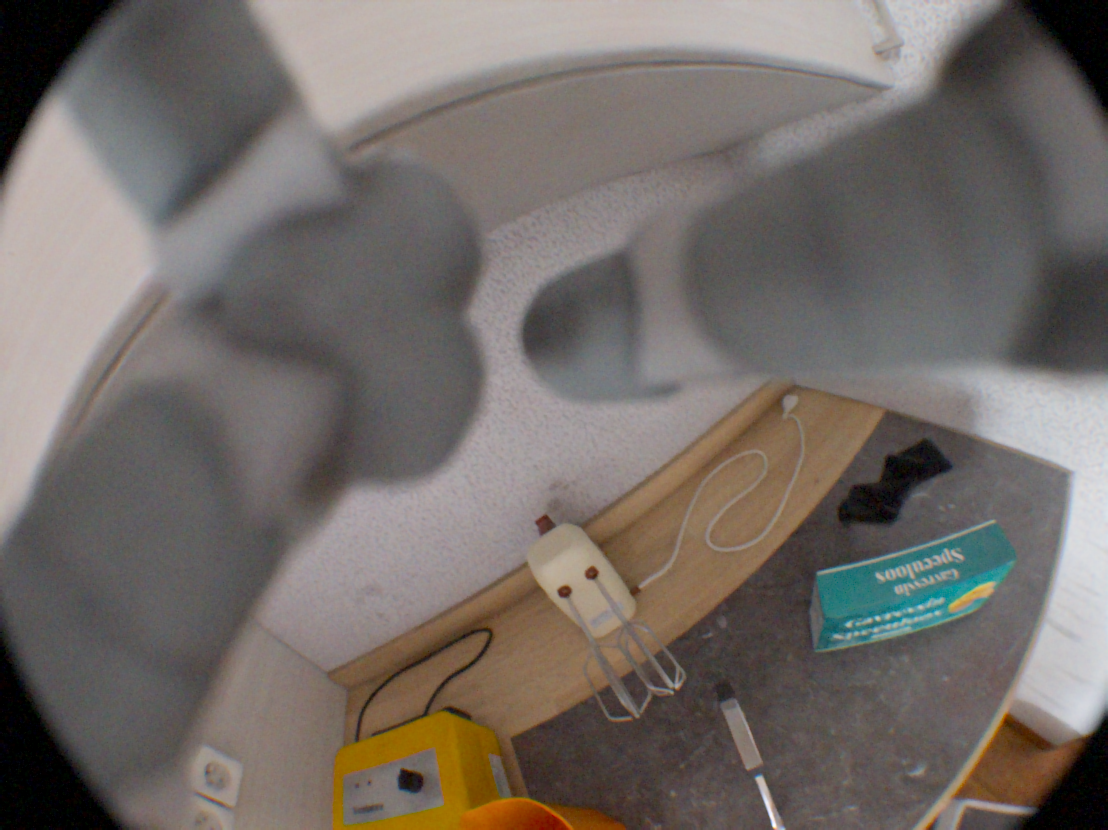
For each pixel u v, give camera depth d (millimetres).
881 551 296
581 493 538
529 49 78
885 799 88
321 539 396
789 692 235
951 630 168
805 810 123
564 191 354
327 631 429
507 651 444
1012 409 226
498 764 264
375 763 229
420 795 189
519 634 465
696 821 160
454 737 254
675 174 451
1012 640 106
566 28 79
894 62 149
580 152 222
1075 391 121
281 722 273
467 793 192
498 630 487
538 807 173
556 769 259
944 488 289
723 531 467
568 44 82
